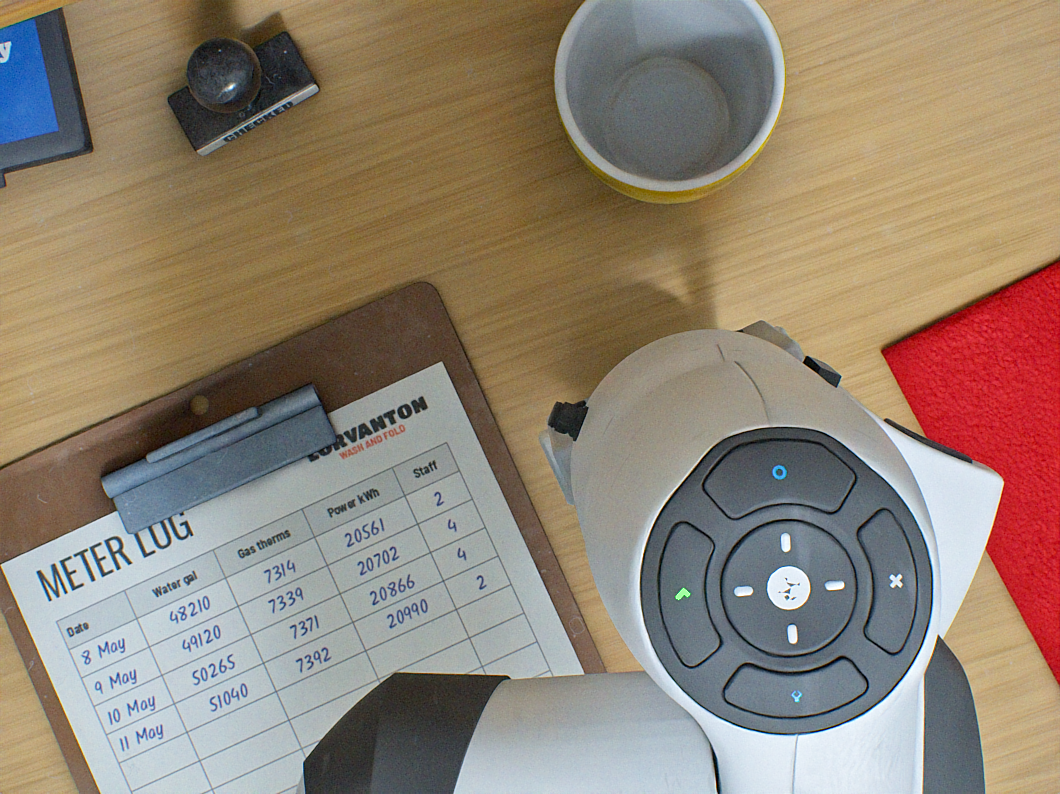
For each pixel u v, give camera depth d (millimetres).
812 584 478
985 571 871
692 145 878
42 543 891
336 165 894
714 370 544
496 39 892
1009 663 869
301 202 894
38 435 896
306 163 895
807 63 884
